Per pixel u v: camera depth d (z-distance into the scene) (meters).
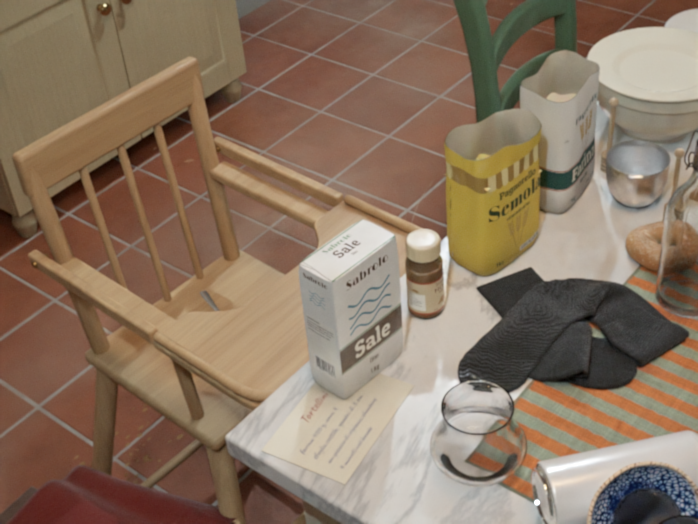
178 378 1.493
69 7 2.695
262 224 2.854
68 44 2.730
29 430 2.343
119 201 2.986
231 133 3.211
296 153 3.100
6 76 2.623
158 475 2.021
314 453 1.107
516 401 1.140
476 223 1.247
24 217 2.842
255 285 1.767
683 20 1.654
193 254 1.760
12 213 2.815
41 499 1.639
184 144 3.185
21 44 2.617
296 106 3.300
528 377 1.164
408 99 3.281
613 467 0.980
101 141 1.547
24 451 2.297
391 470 1.083
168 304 1.748
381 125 3.179
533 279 1.284
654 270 1.274
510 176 1.228
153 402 1.584
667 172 1.343
